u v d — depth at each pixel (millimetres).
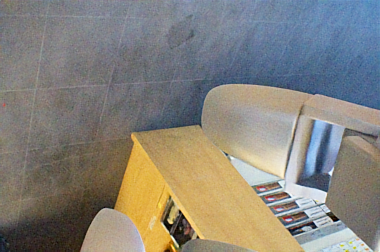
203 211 1426
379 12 1907
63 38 1261
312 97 133
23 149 1438
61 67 1318
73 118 1459
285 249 1395
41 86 1324
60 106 1404
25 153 1452
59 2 1188
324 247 1707
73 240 1862
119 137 1617
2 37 1170
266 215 1491
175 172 1532
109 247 107
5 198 1530
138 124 1622
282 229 1460
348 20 1837
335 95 2148
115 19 1306
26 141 1424
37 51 1247
